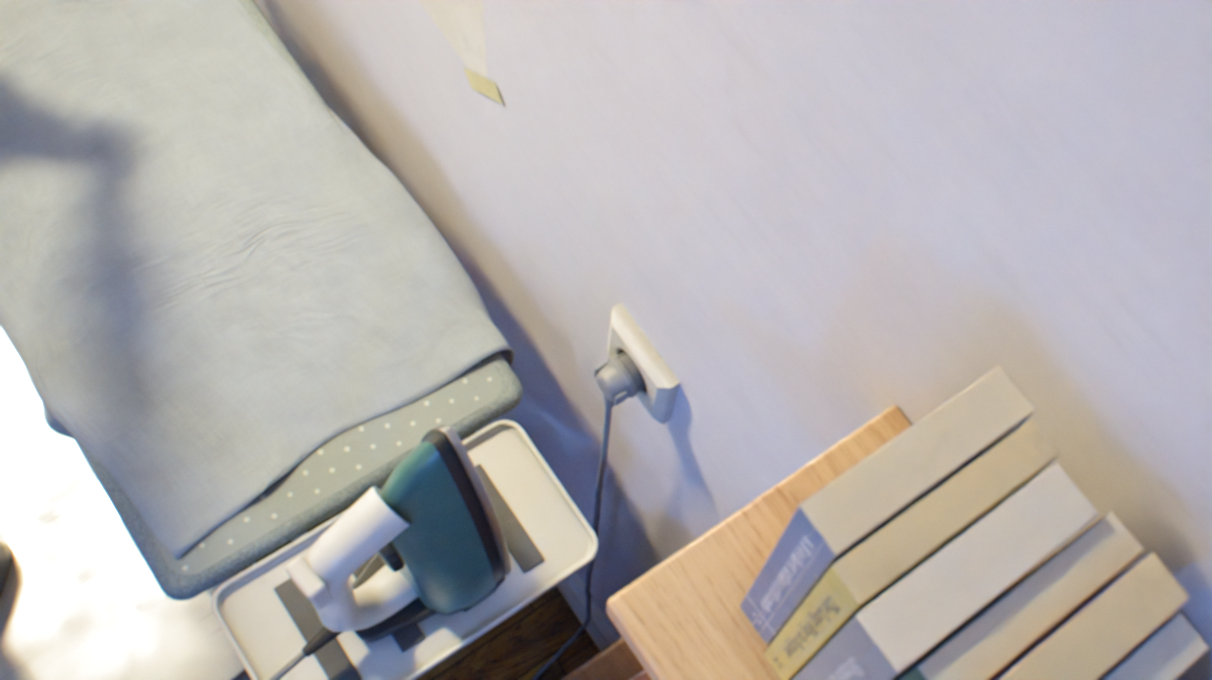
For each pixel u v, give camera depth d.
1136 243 0.471
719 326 0.872
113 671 1.209
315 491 1.137
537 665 1.954
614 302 1.042
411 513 0.944
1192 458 0.510
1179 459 0.517
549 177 1.014
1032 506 0.505
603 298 1.062
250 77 1.300
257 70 1.304
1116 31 0.424
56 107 1.248
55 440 1.289
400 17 1.132
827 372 0.762
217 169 1.251
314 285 1.219
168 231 1.215
